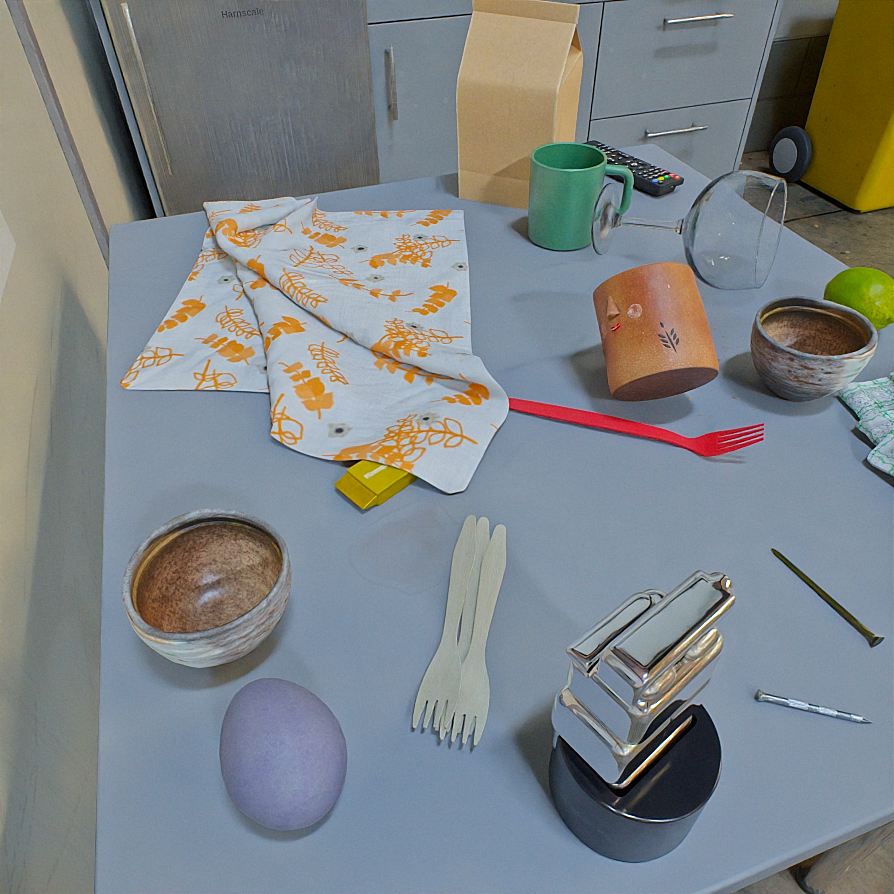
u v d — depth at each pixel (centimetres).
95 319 100.6
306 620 43.5
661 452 54.2
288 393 57.2
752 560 46.4
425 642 42.3
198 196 170.8
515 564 46.5
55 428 69.6
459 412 55.6
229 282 73.7
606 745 28.2
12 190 75.1
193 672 41.0
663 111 202.1
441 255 77.4
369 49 162.9
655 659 25.5
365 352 64.0
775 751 37.2
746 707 39.0
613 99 194.6
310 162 174.4
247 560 43.5
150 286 74.0
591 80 189.0
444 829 34.6
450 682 39.6
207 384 60.8
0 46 85.0
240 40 152.7
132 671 41.1
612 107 196.0
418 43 168.7
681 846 33.9
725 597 27.4
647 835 30.7
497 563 46.0
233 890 32.7
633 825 30.2
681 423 56.7
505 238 81.0
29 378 65.5
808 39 267.6
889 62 219.2
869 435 54.0
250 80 158.4
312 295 67.6
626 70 190.4
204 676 40.8
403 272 74.7
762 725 38.2
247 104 161.3
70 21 148.4
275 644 42.3
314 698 34.9
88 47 167.4
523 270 75.4
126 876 33.2
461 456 52.7
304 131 169.2
